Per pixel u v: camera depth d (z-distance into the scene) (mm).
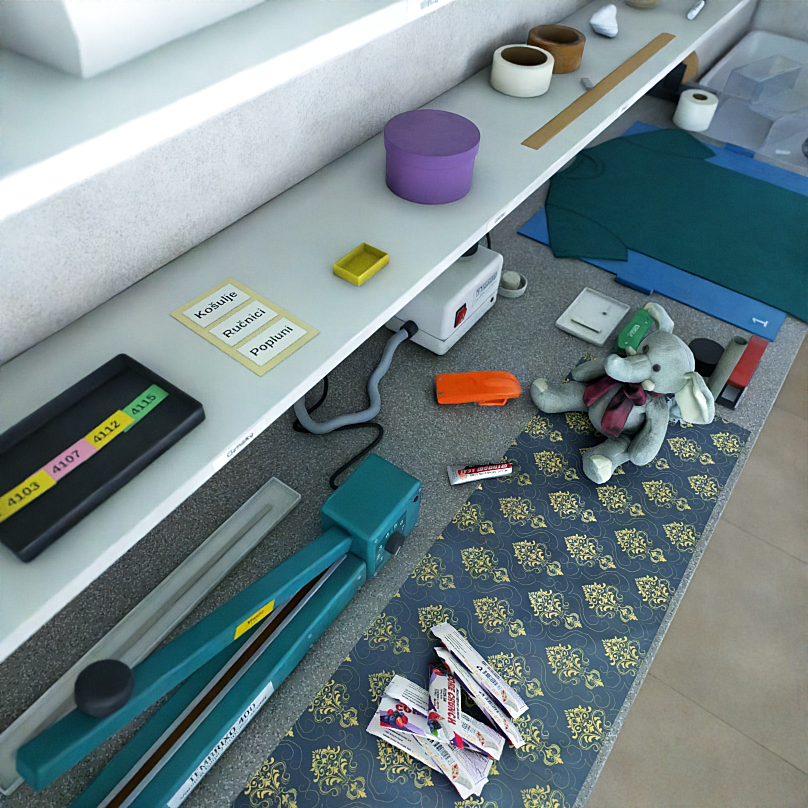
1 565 550
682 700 1755
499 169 995
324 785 782
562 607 940
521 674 877
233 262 823
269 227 874
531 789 789
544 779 797
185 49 462
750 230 1562
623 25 1396
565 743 824
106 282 756
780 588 1978
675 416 1150
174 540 982
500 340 1293
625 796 1602
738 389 1202
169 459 626
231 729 773
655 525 1035
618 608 943
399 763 801
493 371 1187
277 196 922
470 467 1070
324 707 839
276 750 805
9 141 372
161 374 696
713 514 1054
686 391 1030
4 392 670
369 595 940
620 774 1633
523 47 1176
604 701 858
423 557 980
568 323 1330
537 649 899
